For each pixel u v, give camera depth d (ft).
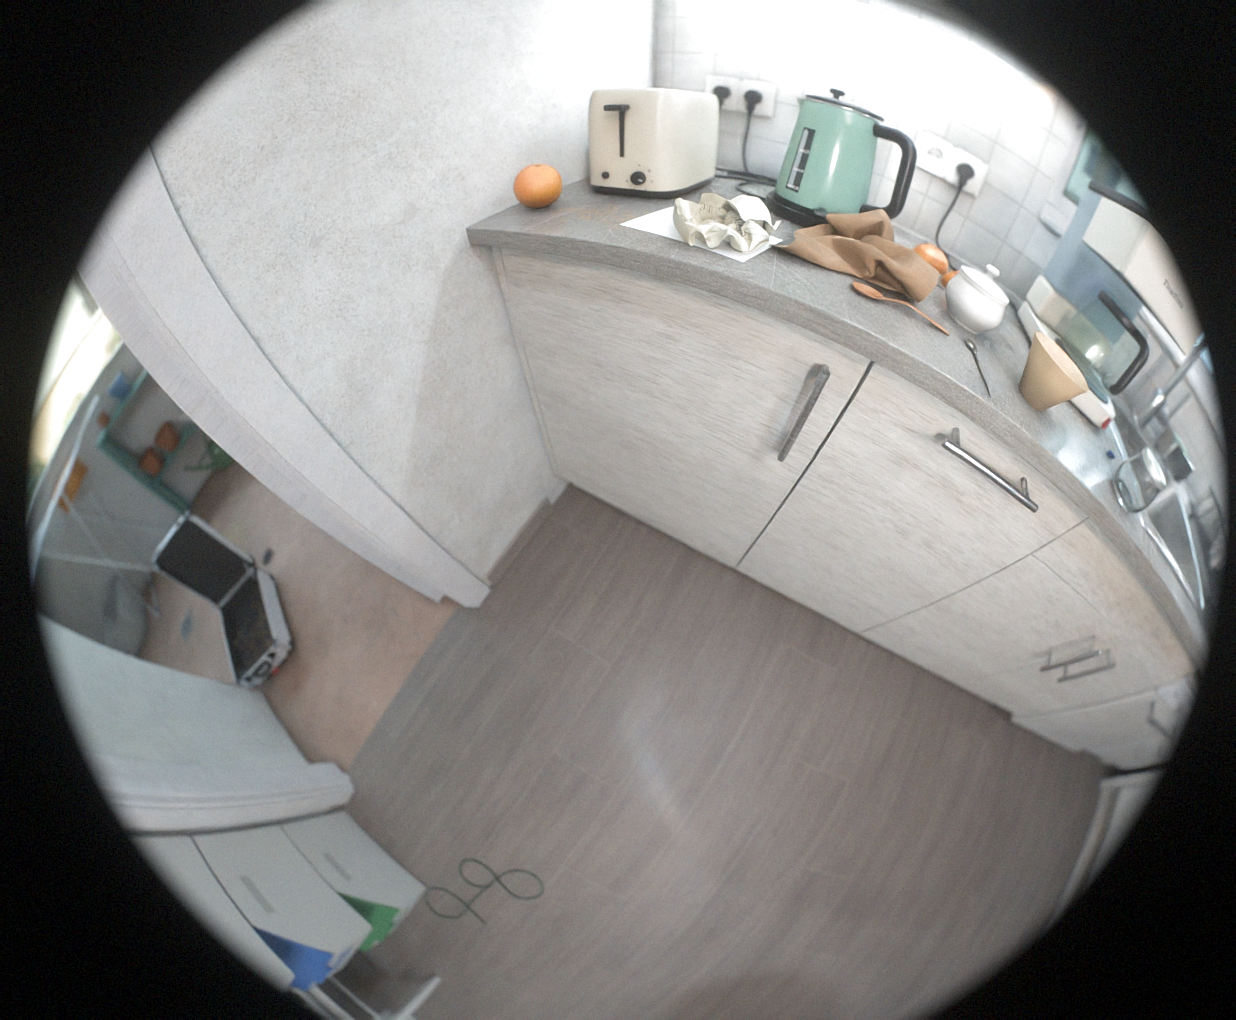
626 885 2.179
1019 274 1.325
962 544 1.447
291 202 0.687
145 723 0.877
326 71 0.383
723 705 3.019
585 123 1.548
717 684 3.116
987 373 0.913
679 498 2.720
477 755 2.776
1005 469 1.028
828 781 2.575
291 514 3.998
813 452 1.668
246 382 0.893
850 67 0.940
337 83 0.461
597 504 4.027
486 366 2.184
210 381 0.745
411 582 2.946
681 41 1.235
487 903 1.997
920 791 2.351
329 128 0.593
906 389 1.126
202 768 1.038
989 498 1.170
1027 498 0.920
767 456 1.877
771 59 1.143
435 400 1.948
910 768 2.504
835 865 2.105
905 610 2.161
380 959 1.316
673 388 1.867
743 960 1.624
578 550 3.774
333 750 2.623
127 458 2.445
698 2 0.884
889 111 1.074
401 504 2.064
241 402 0.905
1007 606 1.474
